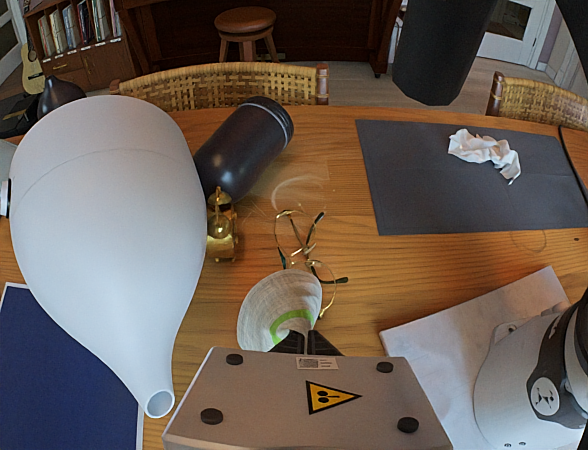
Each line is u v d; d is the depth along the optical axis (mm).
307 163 521
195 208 304
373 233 446
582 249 425
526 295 375
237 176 416
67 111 254
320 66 623
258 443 74
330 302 390
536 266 411
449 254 426
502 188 496
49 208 218
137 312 245
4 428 252
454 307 371
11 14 2263
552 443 213
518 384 245
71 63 1811
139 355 243
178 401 317
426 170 514
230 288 399
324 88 635
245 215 463
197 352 352
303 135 559
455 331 354
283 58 2055
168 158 286
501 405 260
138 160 258
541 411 203
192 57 1965
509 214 464
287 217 461
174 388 325
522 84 668
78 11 1563
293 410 90
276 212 466
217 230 360
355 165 519
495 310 366
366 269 415
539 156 549
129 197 244
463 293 392
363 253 428
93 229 225
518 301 371
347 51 2020
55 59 1752
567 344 195
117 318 236
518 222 455
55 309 230
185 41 1875
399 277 408
